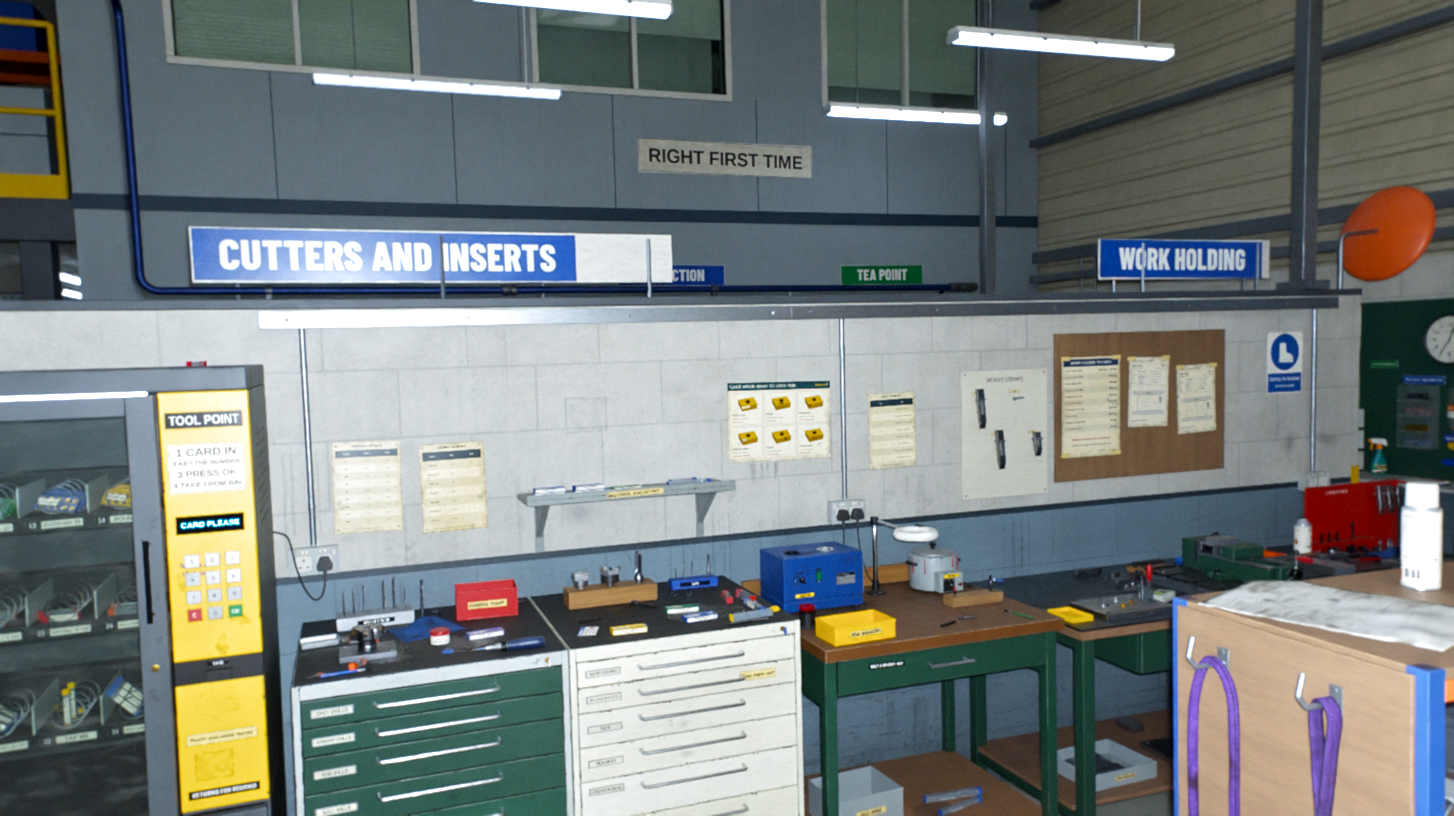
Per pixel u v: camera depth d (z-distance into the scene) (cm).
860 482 397.8
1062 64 896.0
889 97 1029.2
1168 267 449.0
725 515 378.9
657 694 301.1
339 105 723.7
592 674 293.7
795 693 317.5
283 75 710.5
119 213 681.5
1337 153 658.9
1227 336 457.3
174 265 694.0
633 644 297.6
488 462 347.7
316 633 315.8
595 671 293.9
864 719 404.3
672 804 304.7
